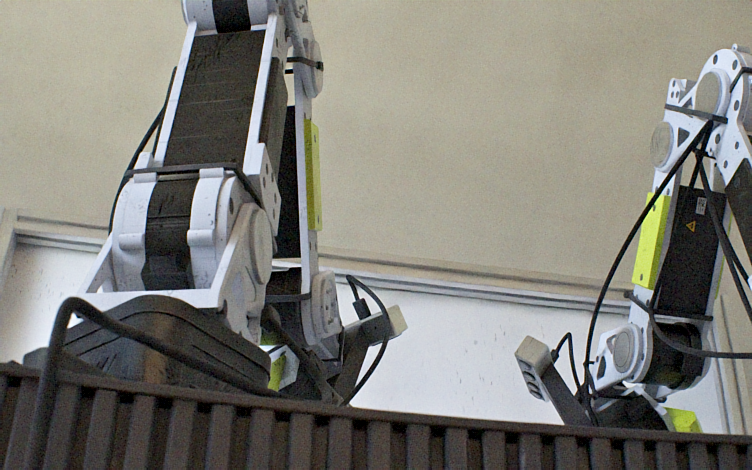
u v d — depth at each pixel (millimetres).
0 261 1342
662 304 789
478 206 2089
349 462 281
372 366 756
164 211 470
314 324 688
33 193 1973
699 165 709
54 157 1965
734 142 680
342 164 2039
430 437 292
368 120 2028
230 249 455
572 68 2057
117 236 469
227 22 614
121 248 464
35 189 1972
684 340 794
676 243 784
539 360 868
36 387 274
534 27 2031
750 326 2220
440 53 2019
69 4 1910
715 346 1531
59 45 1923
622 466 300
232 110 559
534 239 2116
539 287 1503
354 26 1989
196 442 278
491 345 1474
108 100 1957
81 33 1924
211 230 459
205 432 280
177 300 412
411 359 1437
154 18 1937
